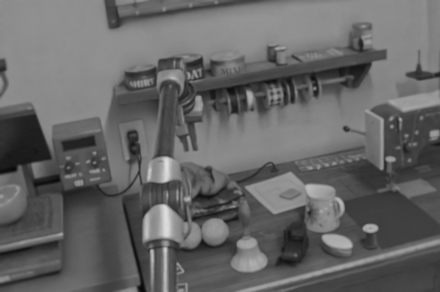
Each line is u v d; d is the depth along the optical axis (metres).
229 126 1.754
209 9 1.616
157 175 0.862
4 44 1.509
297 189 1.638
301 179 1.696
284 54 1.620
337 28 1.733
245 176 1.755
